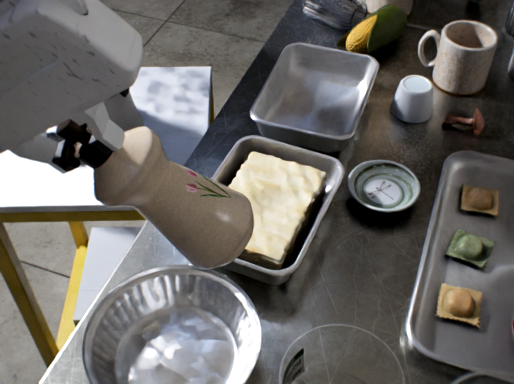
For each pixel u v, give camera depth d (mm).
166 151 1137
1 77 399
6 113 422
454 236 823
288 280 781
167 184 496
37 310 1282
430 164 923
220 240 521
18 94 406
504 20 1188
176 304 753
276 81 1005
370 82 973
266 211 806
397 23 1094
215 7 2882
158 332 729
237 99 1022
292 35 1149
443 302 754
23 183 1080
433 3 1228
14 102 413
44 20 356
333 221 847
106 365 685
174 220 506
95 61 377
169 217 504
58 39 365
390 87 1046
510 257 807
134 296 731
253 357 666
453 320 743
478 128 952
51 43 369
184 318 742
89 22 370
